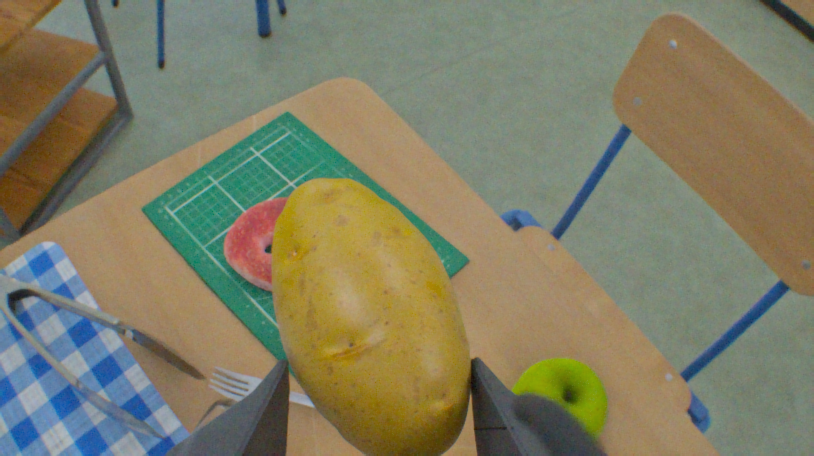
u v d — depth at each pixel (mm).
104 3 1871
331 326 187
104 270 487
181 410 431
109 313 467
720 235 1547
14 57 1342
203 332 467
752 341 1377
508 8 1997
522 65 1832
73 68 1327
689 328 1383
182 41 1774
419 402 181
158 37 1608
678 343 1358
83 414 418
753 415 1270
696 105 666
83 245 498
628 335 838
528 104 1737
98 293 475
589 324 501
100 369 439
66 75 1312
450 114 1683
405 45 1832
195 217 521
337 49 1796
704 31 625
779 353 1364
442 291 200
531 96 1758
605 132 1709
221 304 482
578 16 2019
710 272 1477
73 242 498
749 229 663
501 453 166
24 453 395
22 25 1085
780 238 633
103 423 417
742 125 629
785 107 580
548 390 397
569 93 1784
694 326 1387
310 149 573
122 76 1675
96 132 1484
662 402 468
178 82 1673
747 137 629
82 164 1456
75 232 504
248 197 537
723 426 1251
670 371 813
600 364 482
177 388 440
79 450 403
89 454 403
